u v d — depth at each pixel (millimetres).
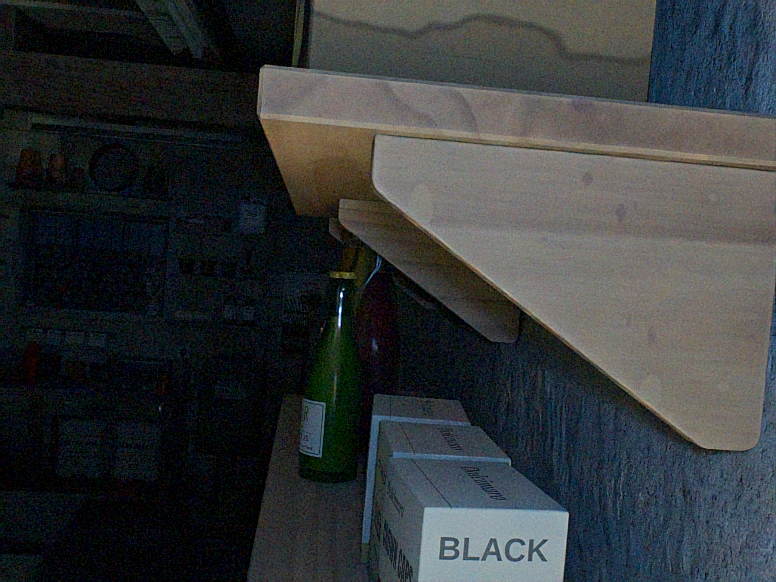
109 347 6104
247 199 6002
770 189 397
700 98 503
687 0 532
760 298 399
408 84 367
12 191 6000
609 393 614
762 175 397
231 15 3476
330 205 1000
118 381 5695
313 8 425
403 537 449
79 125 5265
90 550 5152
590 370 658
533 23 438
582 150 383
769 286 399
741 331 399
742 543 418
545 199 388
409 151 382
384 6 427
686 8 532
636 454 557
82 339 6066
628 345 395
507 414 909
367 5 426
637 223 393
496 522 421
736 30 465
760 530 403
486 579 421
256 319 6185
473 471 492
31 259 6180
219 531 5545
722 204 396
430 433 590
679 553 485
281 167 579
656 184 392
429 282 865
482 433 605
